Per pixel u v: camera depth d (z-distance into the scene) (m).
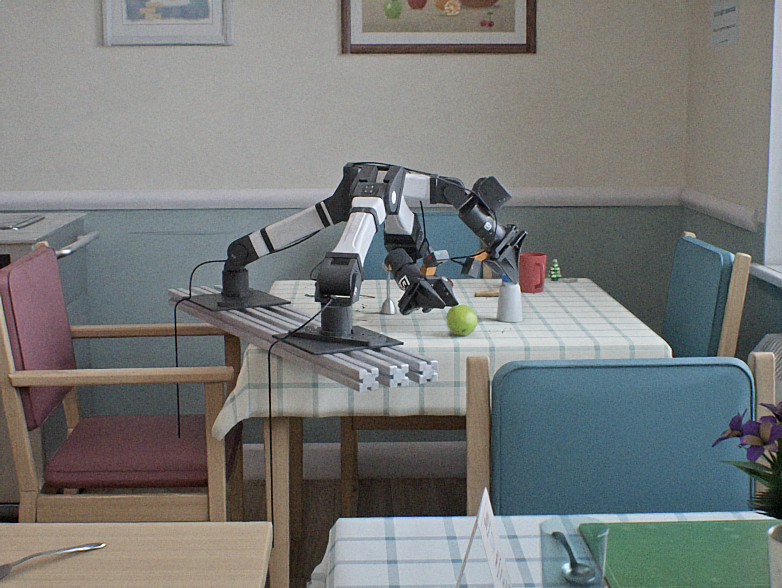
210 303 2.876
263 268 4.010
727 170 3.533
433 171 3.972
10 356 2.654
